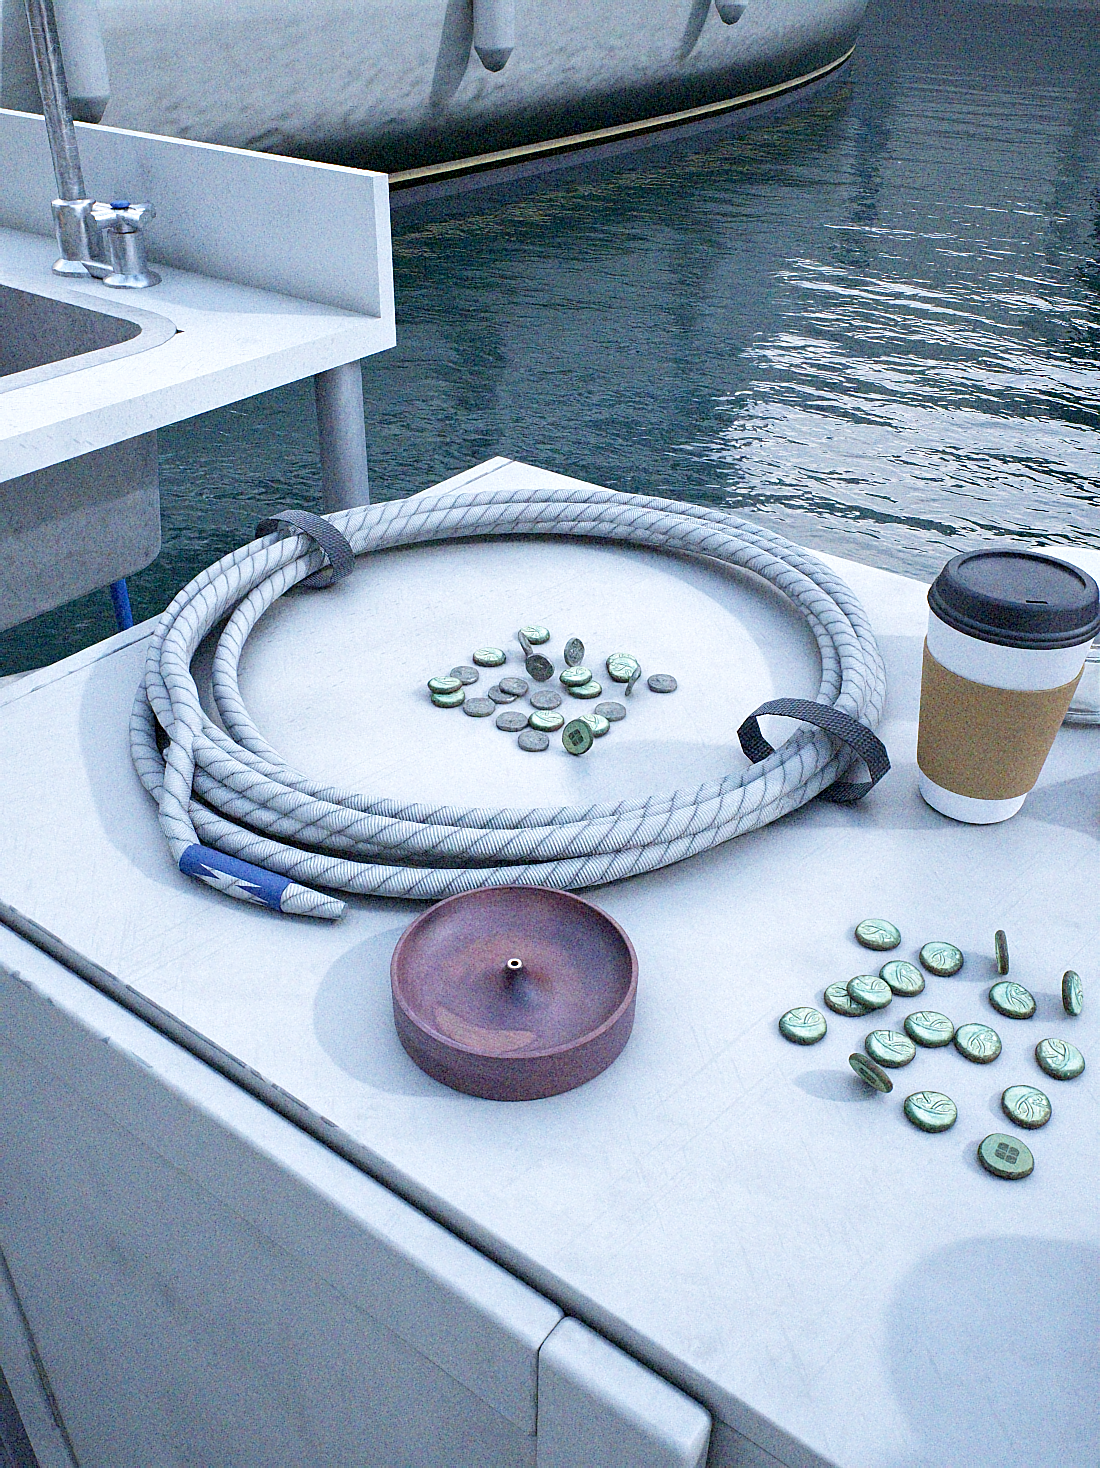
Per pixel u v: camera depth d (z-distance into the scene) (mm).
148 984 462
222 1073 444
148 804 552
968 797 538
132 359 800
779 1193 393
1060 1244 379
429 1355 402
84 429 723
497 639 676
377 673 645
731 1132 411
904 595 724
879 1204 390
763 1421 336
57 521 832
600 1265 371
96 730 599
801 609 689
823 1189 394
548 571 743
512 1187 393
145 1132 465
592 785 568
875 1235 381
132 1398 658
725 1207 388
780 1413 336
